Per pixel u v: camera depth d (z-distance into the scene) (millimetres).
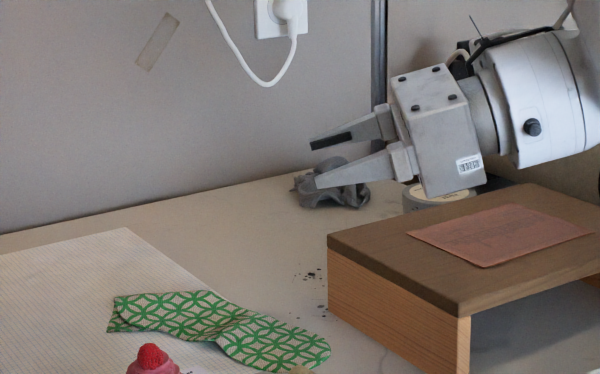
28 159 1280
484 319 1014
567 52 682
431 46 1596
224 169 1443
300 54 1464
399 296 923
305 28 1446
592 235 994
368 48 1529
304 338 973
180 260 1172
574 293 1069
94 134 1319
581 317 1015
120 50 1309
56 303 1067
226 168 1444
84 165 1323
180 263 1164
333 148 1541
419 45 1582
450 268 922
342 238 997
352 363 932
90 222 1298
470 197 1106
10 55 1234
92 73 1297
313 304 1053
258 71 1432
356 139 761
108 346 972
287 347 955
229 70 1406
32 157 1282
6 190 1274
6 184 1272
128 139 1348
